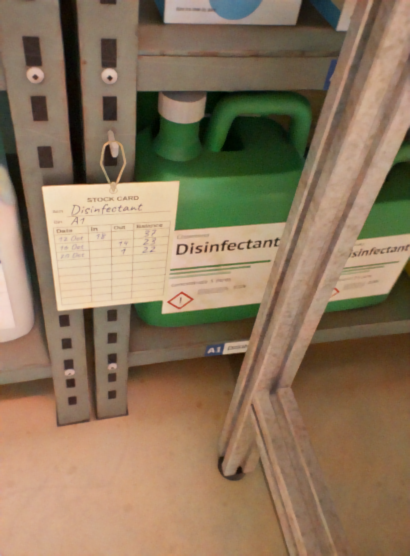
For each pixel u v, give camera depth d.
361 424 0.771
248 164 0.538
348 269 0.649
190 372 0.792
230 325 0.681
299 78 0.416
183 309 0.639
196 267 0.588
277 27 0.422
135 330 0.658
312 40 0.414
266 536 0.655
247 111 0.522
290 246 0.418
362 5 0.294
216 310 0.657
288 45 0.404
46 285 0.514
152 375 0.781
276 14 0.419
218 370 0.800
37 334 0.638
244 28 0.414
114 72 0.373
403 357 0.860
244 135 0.571
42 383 0.753
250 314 0.681
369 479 0.718
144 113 0.684
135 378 0.775
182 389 0.772
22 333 0.626
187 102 0.488
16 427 0.707
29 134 0.395
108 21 0.349
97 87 0.380
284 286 0.430
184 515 0.659
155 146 0.535
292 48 0.401
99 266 0.488
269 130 0.584
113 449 0.702
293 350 0.489
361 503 0.696
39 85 0.370
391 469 0.732
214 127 0.530
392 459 0.741
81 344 0.595
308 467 0.485
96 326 0.577
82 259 0.477
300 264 0.399
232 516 0.665
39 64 0.359
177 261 0.574
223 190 0.524
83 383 0.653
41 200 0.440
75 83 0.793
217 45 0.390
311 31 0.425
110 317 0.571
